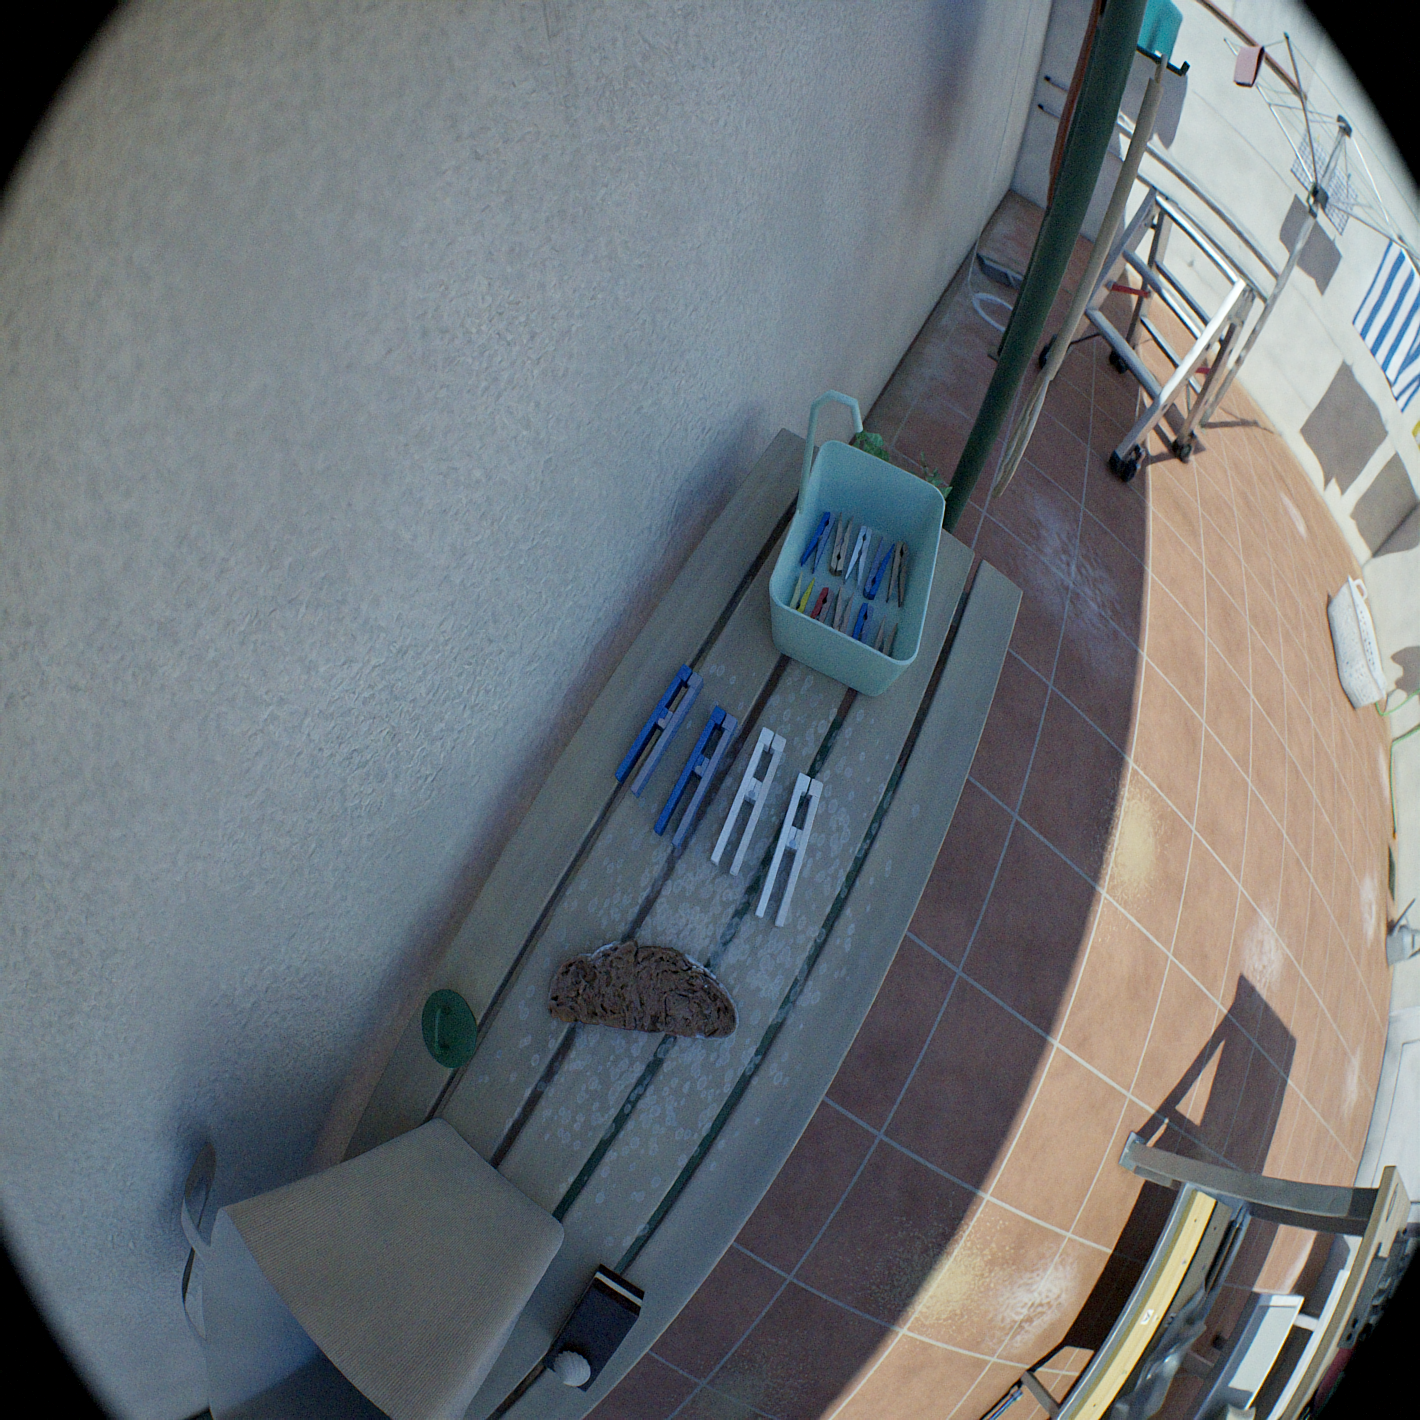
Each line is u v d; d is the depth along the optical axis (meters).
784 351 0.615
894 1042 0.787
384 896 0.378
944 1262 0.629
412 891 0.417
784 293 0.530
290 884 0.264
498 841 0.539
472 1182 0.325
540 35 0.137
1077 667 0.995
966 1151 0.704
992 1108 0.726
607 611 0.543
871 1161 0.718
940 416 1.247
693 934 0.442
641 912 0.880
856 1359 0.569
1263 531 1.173
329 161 0.103
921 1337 0.570
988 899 0.854
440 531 0.288
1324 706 0.904
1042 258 0.387
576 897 0.455
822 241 0.536
